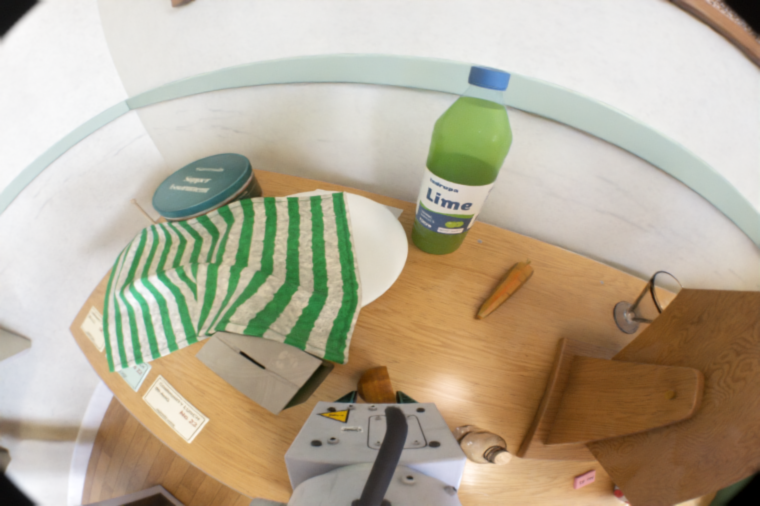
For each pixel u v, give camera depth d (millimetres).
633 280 338
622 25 69
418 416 137
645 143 174
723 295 83
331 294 298
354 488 53
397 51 221
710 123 92
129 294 281
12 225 211
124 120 453
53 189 328
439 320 305
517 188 355
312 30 209
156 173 696
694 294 120
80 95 246
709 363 70
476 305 317
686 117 114
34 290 317
